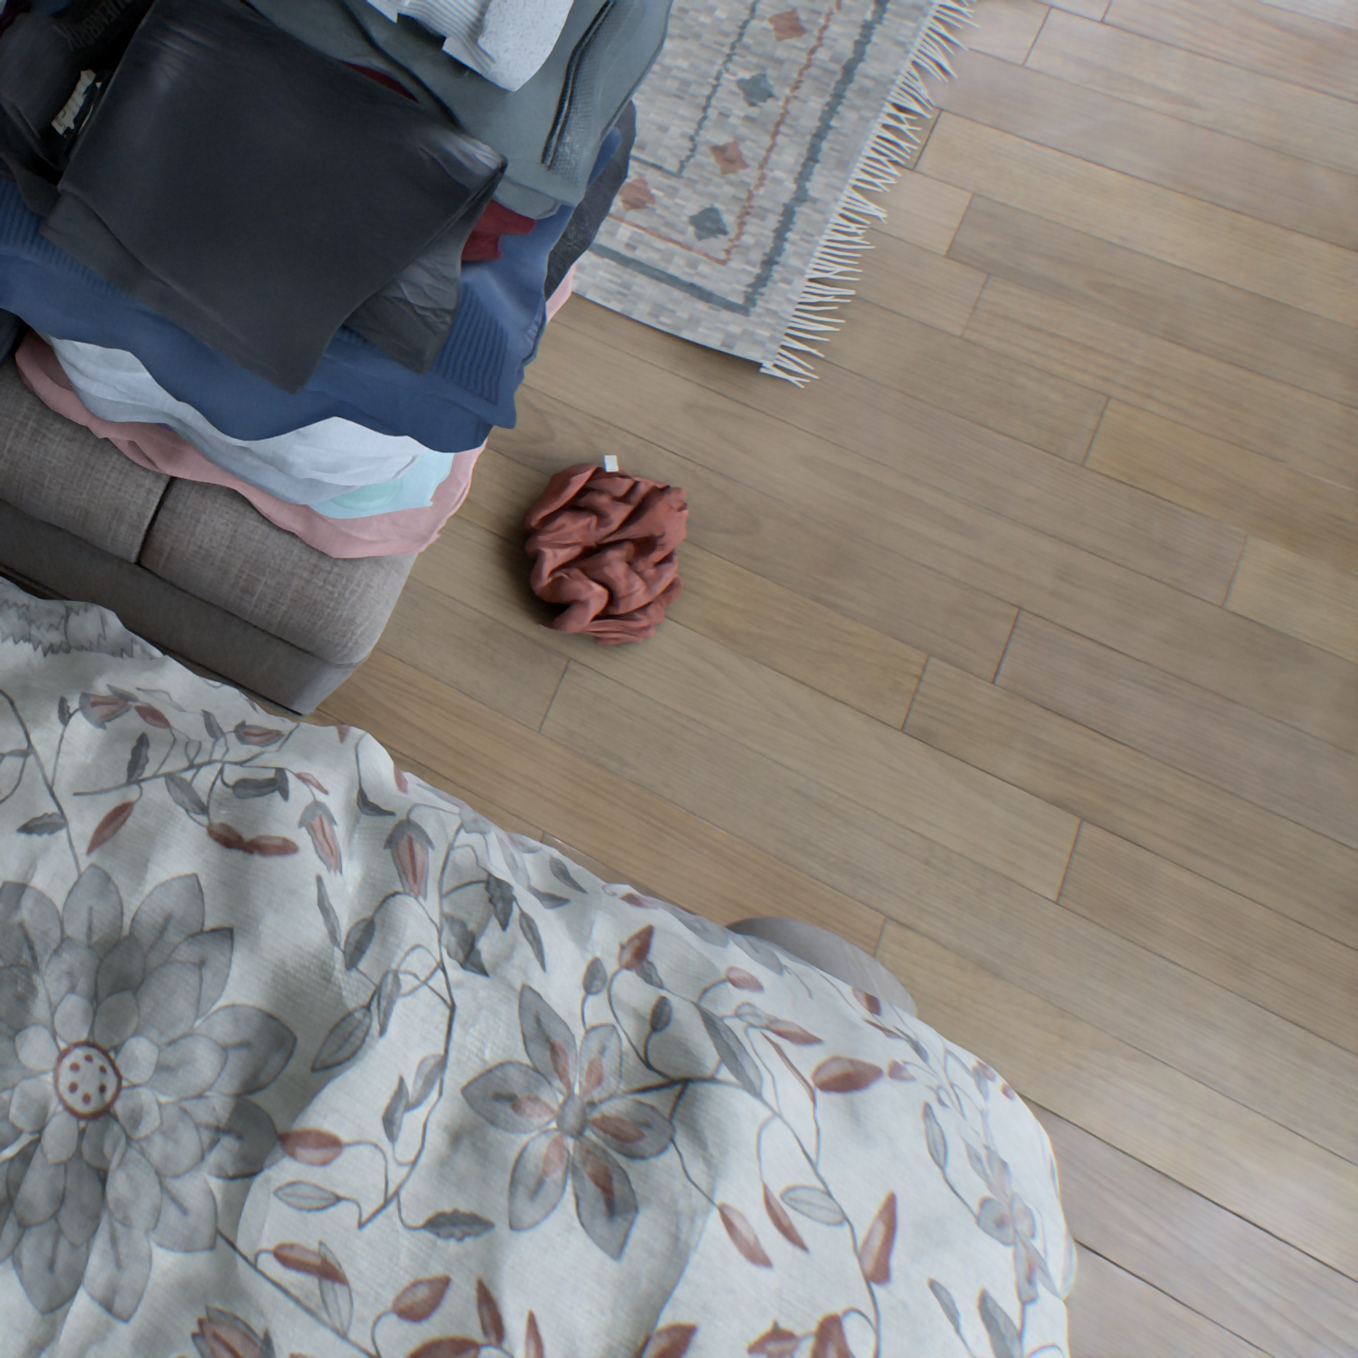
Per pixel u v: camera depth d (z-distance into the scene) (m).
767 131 1.478
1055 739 1.284
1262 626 1.315
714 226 1.445
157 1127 0.548
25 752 0.621
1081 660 1.306
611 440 1.378
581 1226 0.544
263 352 0.576
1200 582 1.328
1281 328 1.405
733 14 1.524
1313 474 1.359
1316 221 1.439
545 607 1.325
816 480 1.362
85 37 0.607
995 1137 0.670
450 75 0.596
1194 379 1.390
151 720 0.655
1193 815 1.264
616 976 0.615
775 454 1.371
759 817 1.263
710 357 1.405
